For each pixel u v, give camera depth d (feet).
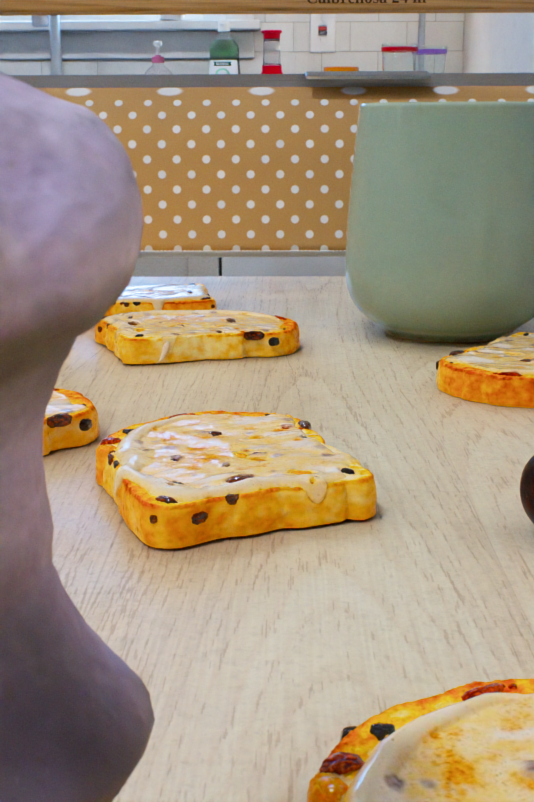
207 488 1.368
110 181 0.456
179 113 2.974
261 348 2.407
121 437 1.619
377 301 2.524
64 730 0.501
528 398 1.975
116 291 0.469
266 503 1.374
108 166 0.457
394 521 1.429
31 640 0.510
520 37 7.503
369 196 2.497
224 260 8.383
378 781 0.761
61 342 0.476
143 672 1.042
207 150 2.966
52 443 1.728
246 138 2.963
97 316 0.467
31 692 0.500
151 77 3.039
